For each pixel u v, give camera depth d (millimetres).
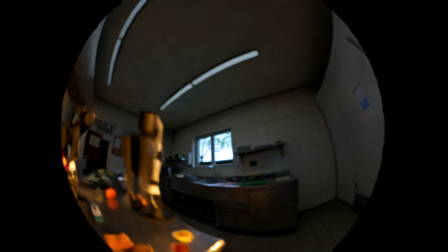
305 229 368
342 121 581
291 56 962
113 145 1321
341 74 309
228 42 916
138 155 143
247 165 1762
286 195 766
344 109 465
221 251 443
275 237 516
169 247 90
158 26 466
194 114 2633
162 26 492
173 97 1777
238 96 2048
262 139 1778
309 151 1197
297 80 1433
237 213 962
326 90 824
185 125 3247
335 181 630
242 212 939
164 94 1727
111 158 1174
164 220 247
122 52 496
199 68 1310
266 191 917
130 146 128
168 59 1024
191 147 2718
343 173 472
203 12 460
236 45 960
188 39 804
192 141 2787
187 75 1405
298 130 1430
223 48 1007
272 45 876
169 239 131
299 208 894
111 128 2642
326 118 1050
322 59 706
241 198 1032
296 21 343
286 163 1385
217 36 821
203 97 2009
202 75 1406
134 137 134
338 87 470
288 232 497
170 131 3471
